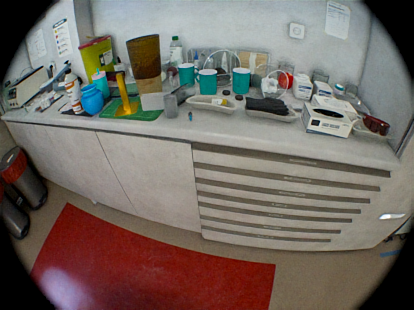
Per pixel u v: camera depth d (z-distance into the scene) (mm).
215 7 818
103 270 1109
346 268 1015
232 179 801
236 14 824
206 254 1259
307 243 1090
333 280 974
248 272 1140
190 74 851
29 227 1245
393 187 603
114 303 924
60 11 736
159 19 915
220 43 962
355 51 739
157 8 865
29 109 975
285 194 766
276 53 922
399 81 464
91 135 837
